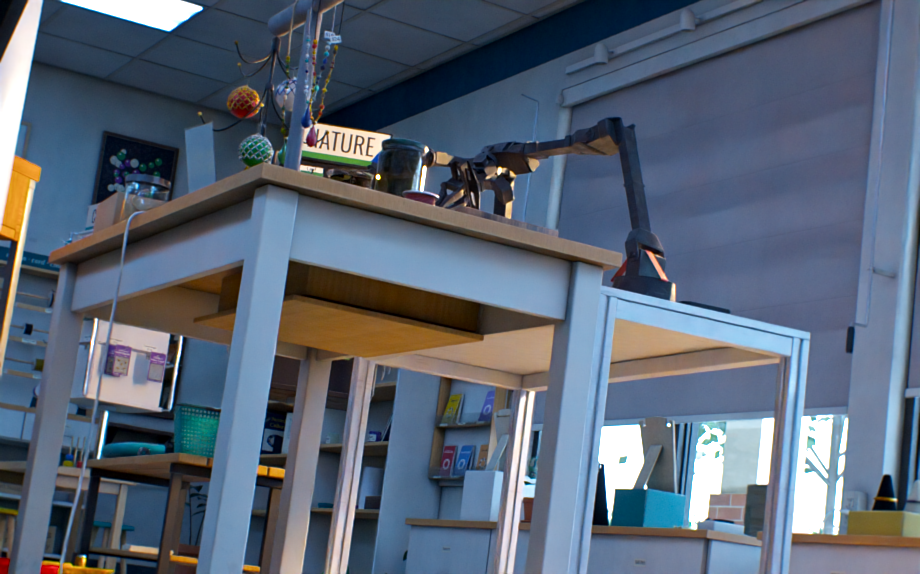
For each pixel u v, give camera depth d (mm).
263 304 2675
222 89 10368
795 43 6700
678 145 7267
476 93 8915
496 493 7256
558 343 2981
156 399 6430
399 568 8211
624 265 3410
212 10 8947
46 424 3594
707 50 7141
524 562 6582
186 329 3790
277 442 9845
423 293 3227
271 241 2693
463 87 9062
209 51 9654
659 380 7027
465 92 9030
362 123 10139
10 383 10004
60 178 10296
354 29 8963
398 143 2994
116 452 5774
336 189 2735
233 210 2882
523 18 8460
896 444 5758
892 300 5846
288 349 3907
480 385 8183
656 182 7357
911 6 6066
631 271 3366
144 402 6398
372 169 3730
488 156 3727
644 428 6555
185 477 5807
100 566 7997
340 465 4010
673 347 3538
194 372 10596
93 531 8167
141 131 10584
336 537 3953
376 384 8528
